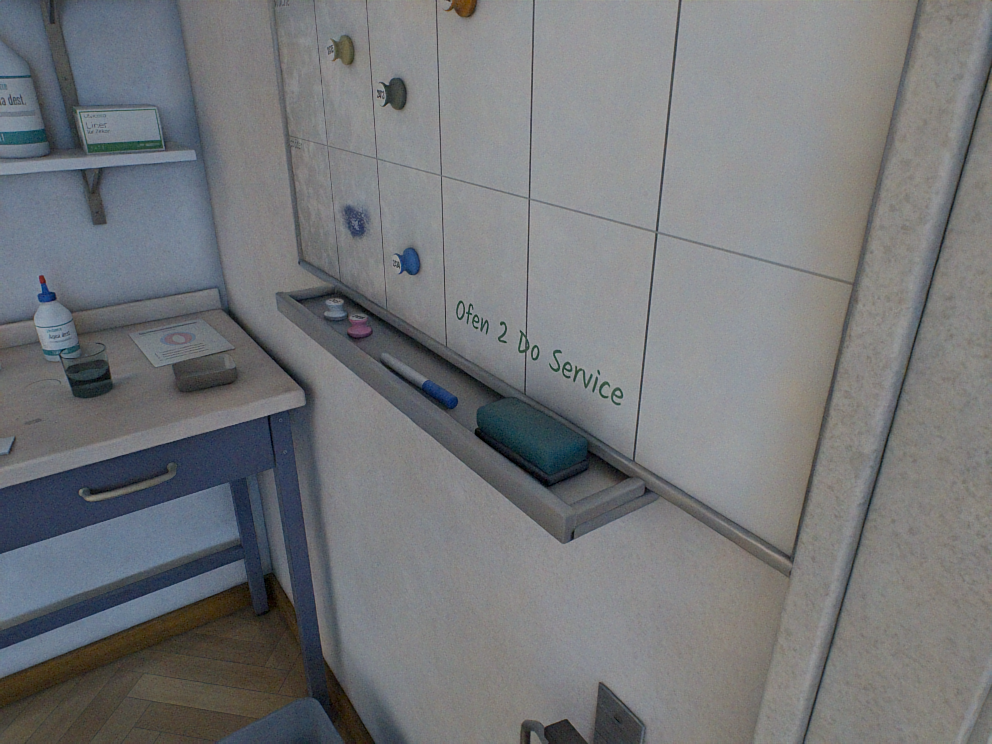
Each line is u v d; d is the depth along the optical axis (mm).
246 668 1726
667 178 448
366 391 1016
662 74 431
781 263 395
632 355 514
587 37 475
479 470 572
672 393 490
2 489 1012
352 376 1049
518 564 764
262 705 1628
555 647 741
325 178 914
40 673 1646
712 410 463
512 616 806
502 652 851
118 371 1265
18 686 1627
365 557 1212
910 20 313
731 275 425
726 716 545
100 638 1721
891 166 322
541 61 519
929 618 370
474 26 575
